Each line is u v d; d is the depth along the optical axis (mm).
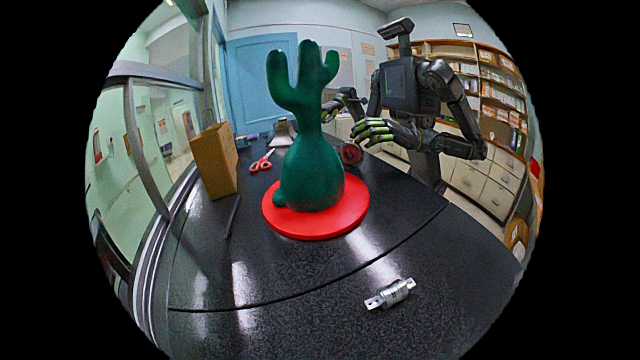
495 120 903
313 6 1363
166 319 77
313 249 225
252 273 189
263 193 372
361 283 166
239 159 604
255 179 438
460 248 162
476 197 1224
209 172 330
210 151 313
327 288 167
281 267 199
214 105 798
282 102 212
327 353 89
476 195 1223
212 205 340
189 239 238
